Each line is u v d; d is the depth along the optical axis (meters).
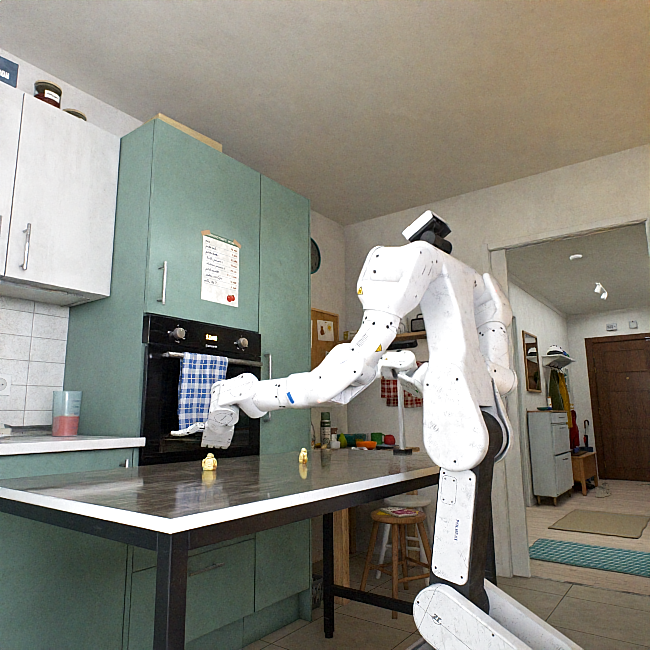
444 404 1.230
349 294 4.031
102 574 1.632
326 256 3.901
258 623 2.232
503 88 2.409
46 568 1.499
